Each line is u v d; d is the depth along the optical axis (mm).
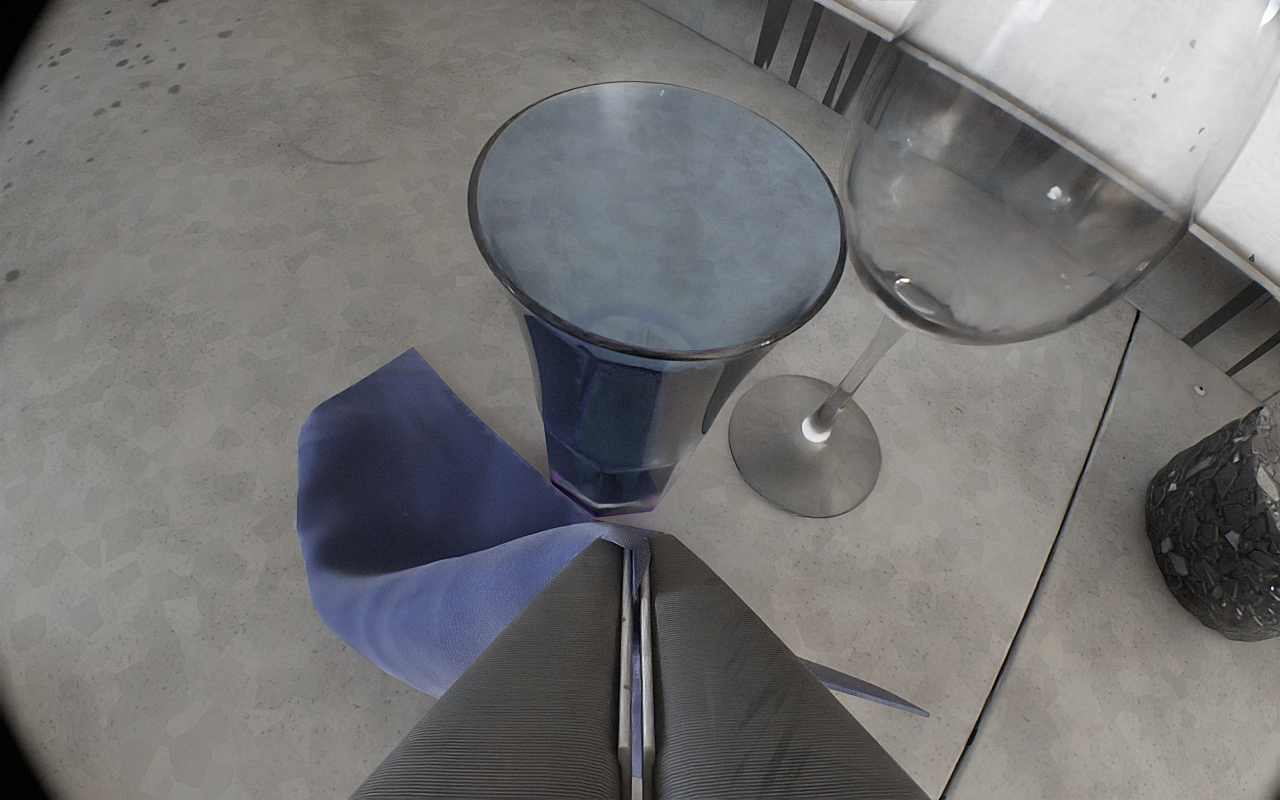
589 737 62
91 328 255
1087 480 295
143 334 258
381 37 384
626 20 430
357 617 169
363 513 231
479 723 63
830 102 407
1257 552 226
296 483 238
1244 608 241
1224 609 248
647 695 68
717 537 254
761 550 254
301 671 206
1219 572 245
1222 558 242
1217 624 256
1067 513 287
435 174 329
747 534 256
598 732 63
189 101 333
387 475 242
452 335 282
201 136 321
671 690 69
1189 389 338
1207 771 230
